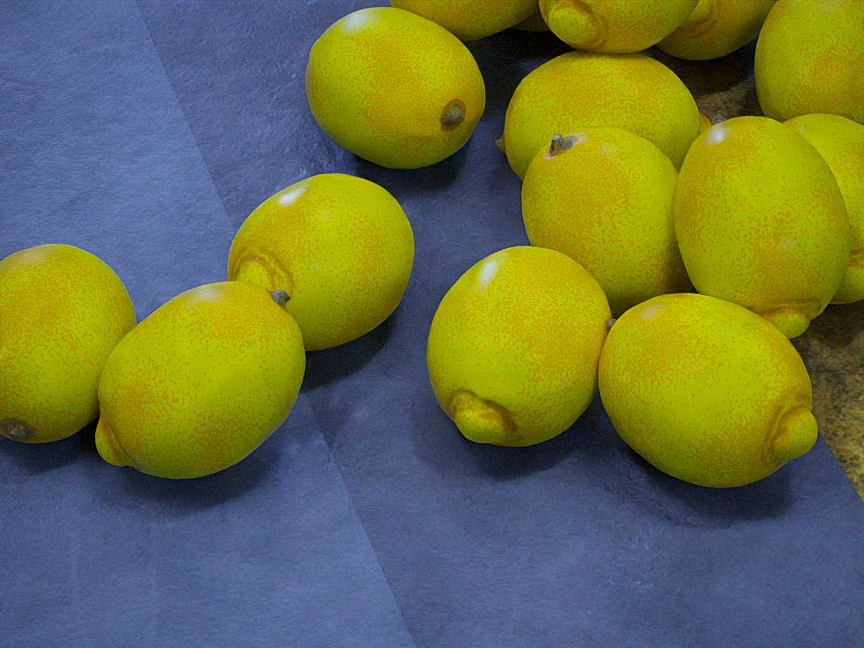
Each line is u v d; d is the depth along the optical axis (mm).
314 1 1312
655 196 1074
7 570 1023
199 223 1181
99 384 1042
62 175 1210
